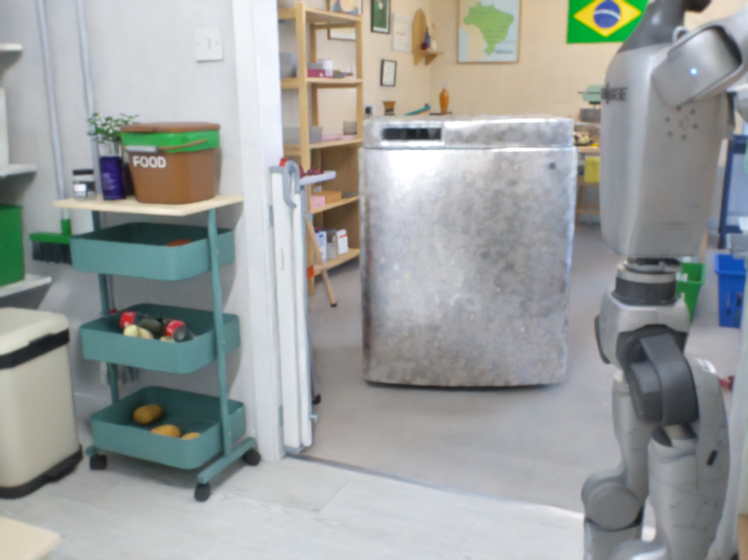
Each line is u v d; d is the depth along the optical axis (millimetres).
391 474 2125
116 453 2275
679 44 893
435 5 6196
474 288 2567
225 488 2066
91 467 2157
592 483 1319
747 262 1591
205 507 1973
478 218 2505
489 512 1933
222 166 2049
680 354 1018
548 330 2617
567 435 2357
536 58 5965
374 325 2653
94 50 2136
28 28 2217
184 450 1963
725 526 1701
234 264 2111
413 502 1985
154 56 2056
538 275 2562
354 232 4646
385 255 2579
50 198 2342
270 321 2105
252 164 1992
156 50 2049
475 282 2562
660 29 994
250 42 1908
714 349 3113
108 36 2104
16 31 2238
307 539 1826
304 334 2119
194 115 2048
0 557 1358
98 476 2139
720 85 880
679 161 977
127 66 2101
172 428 2096
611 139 1055
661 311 1063
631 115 978
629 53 997
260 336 2115
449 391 2712
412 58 5950
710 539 1057
